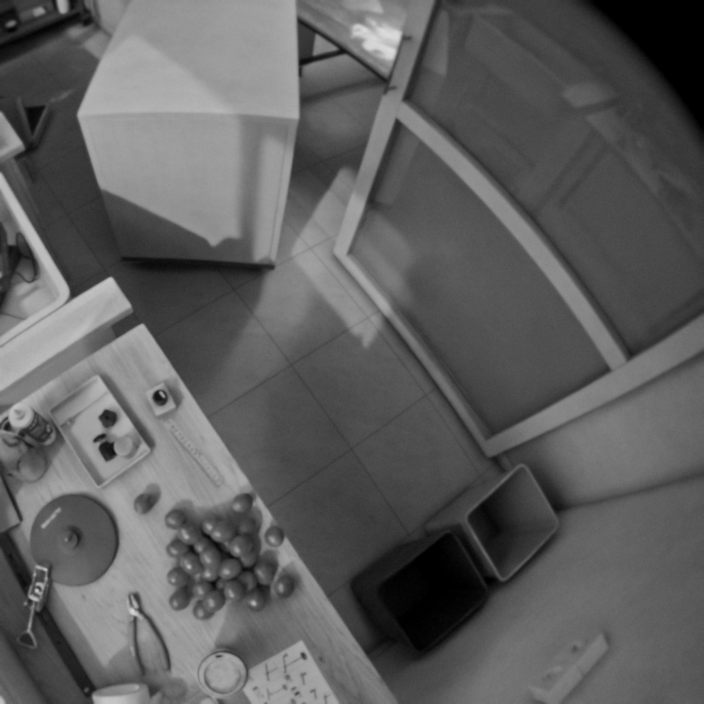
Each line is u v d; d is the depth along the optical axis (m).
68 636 0.958
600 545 1.143
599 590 0.951
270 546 0.973
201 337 2.047
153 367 1.085
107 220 2.188
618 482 1.282
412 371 2.014
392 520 1.878
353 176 2.251
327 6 1.673
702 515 0.774
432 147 1.212
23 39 2.629
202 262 1.999
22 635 0.942
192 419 1.058
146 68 1.261
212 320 2.064
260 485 1.912
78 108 2.391
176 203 1.630
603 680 0.659
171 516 0.977
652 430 1.052
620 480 1.268
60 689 0.931
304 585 0.982
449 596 1.631
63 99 2.418
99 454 1.040
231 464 1.037
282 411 1.976
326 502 1.896
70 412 1.060
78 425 1.054
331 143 2.305
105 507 1.018
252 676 0.940
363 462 1.930
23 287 1.377
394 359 2.026
